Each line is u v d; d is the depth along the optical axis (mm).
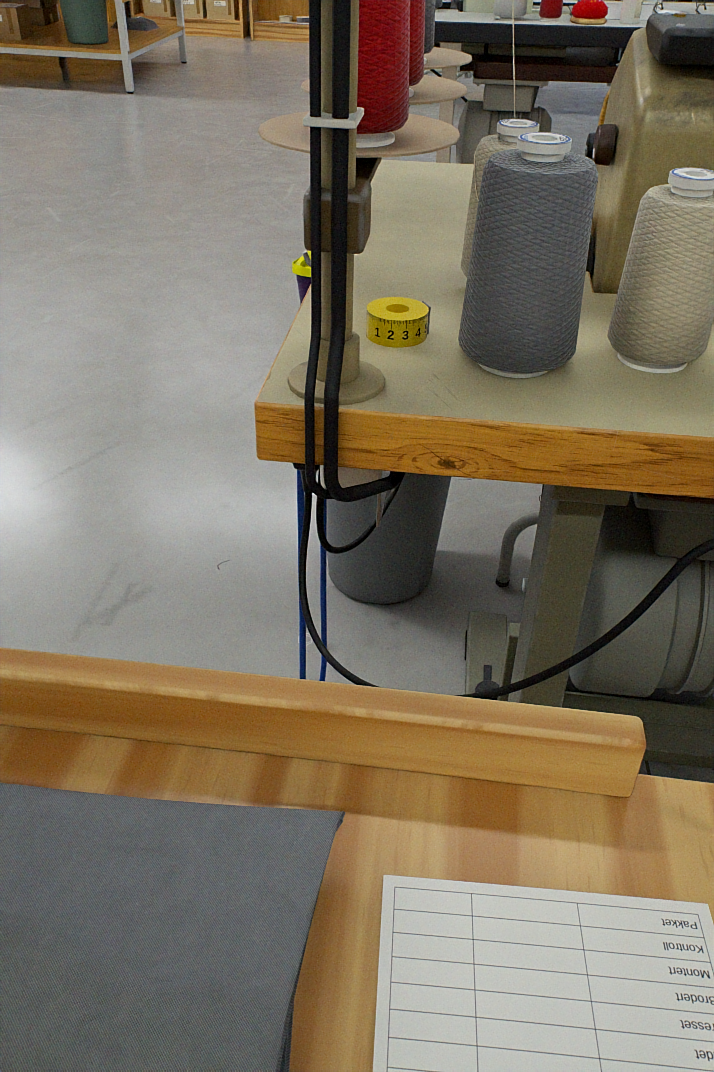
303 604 731
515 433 524
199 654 1482
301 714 326
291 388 547
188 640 1509
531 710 324
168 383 2287
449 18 2085
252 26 7138
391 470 550
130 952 255
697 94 635
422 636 1530
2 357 2386
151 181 3814
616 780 324
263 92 5469
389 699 327
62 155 4120
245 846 283
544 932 286
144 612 1565
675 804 329
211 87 5554
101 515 1803
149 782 332
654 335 559
